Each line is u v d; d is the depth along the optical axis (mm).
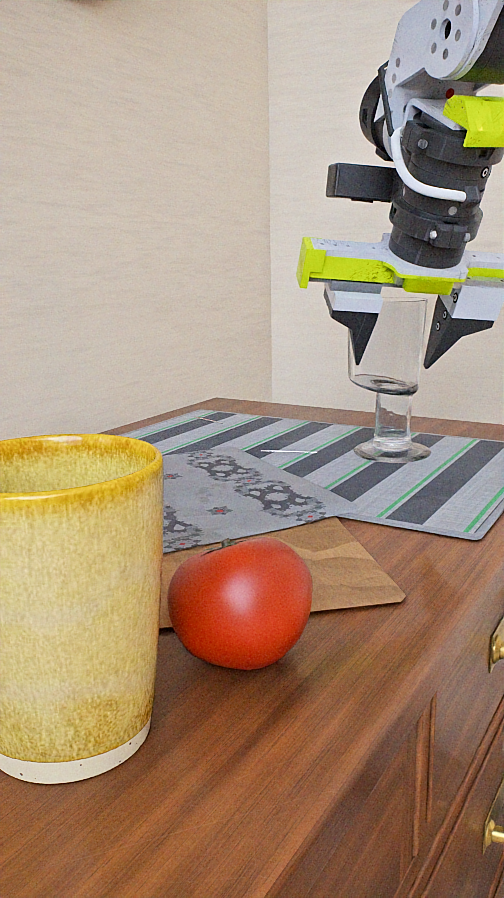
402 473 612
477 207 534
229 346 1027
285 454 677
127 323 841
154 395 898
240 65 974
